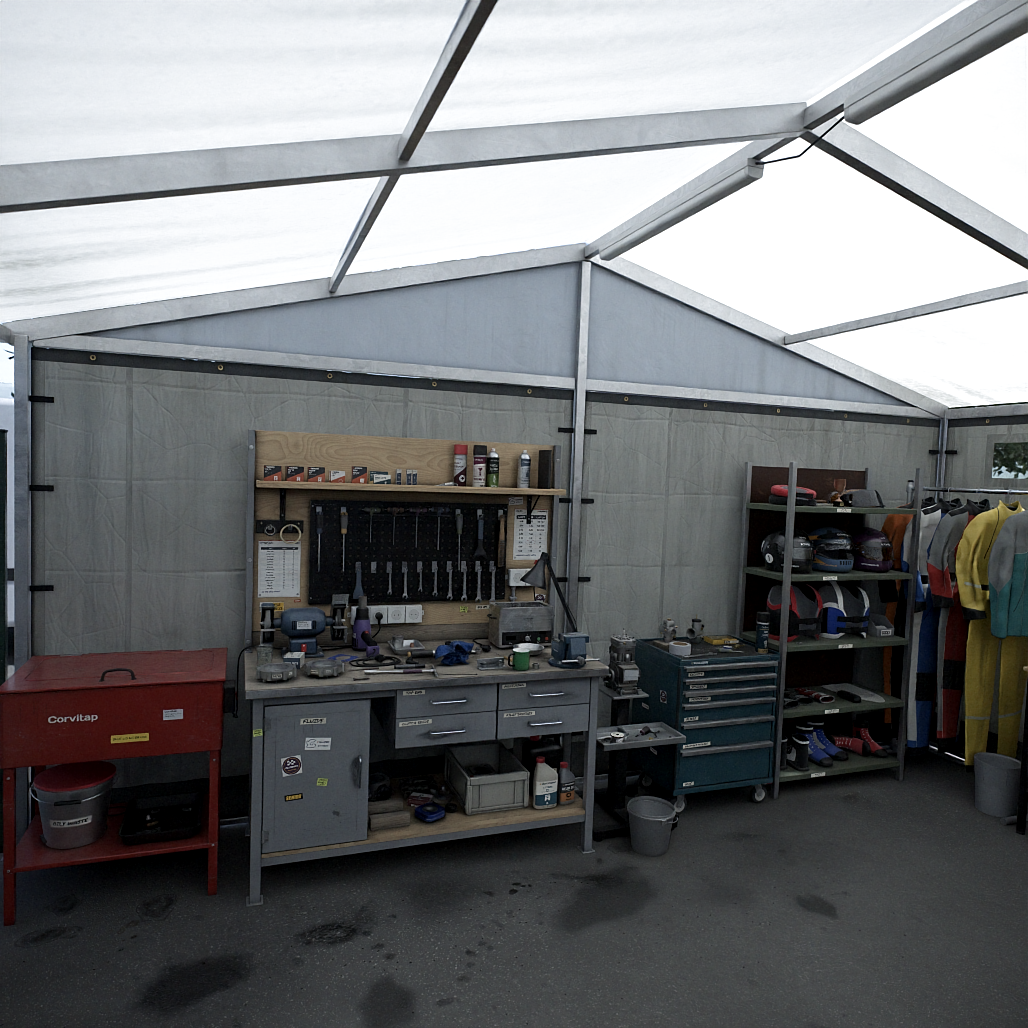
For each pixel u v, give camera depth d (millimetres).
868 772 4599
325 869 3267
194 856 3335
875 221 3036
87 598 3357
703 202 2988
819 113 2394
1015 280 3179
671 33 1708
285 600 3571
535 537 3993
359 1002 2464
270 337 3540
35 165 1735
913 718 4548
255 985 2526
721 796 4172
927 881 3352
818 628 4311
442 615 3845
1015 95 2184
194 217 2280
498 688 3297
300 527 3568
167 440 3412
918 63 2023
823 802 4142
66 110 1513
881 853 3592
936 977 2697
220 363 3461
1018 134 2336
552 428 4071
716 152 2851
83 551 3338
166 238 2422
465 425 3896
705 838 3677
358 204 2478
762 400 4499
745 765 3985
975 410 4794
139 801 3287
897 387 4850
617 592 4274
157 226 2296
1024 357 3887
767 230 3342
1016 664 4282
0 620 3242
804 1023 2443
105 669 3042
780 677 4126
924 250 3145
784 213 3167
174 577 3470
